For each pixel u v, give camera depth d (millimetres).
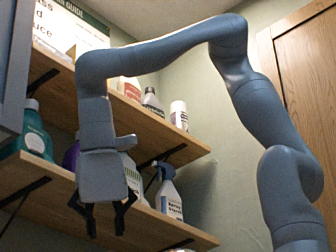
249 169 2152
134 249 2029
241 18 1387
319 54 1979
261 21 2431
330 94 1884
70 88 1903
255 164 2144
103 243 1974
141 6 2541
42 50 1770
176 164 2314
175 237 1976
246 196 2111
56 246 1850
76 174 1266
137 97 2186
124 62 1311
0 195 1677
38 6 2265
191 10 2580
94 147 1329
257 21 2446
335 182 1742
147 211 1831
